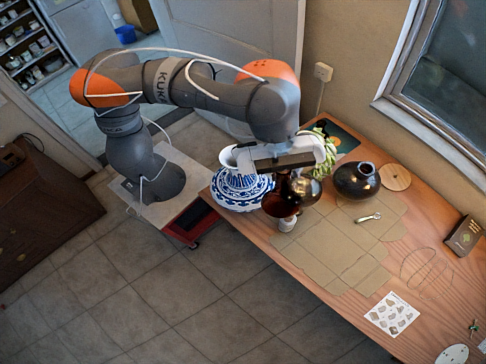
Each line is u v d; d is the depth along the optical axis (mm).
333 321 1591
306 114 1567
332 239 1106
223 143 2237
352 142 1300
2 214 1237
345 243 1094
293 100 532
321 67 1104
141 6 2608
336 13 807
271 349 1535
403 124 1030
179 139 2287
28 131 1436
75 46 2457
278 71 514
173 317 1675
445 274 981
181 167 1372
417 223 1101
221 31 1153
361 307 970
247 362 1500
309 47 1086
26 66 2467
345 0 720
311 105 1459
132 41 3061
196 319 1664
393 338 885
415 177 1198
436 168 1067
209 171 1351
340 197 1182
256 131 607
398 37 715
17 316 1659
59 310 1701
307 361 1470
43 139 1575
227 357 1525
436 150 969
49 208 1510
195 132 2306
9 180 1258
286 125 582
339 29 874
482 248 1004
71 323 1653
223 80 1583
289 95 518
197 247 1889
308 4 852
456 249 996
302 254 1089
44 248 1769
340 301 991
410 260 1033
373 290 994
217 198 1061
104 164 2240
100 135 2386
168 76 542
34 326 1625
